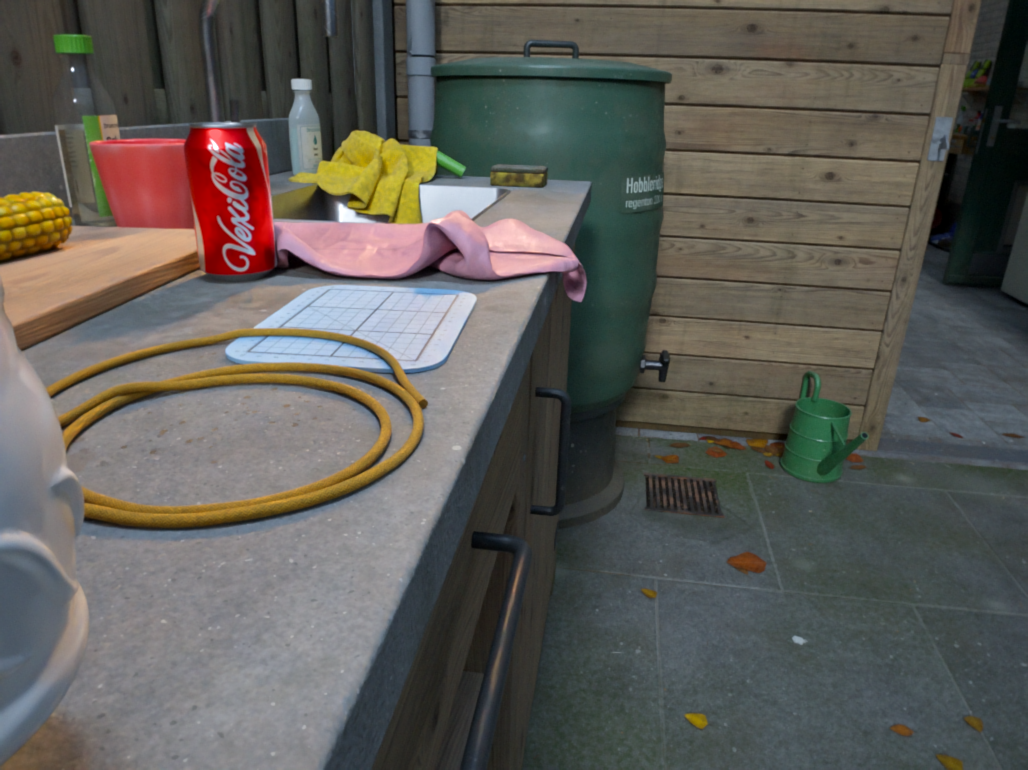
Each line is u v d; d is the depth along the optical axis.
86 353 0.418
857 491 2.149
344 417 0.343
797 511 2.035
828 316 2.258
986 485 2.200
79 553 0.237
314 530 0.254
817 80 2.012
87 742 0.167
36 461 0.116
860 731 1.314
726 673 1.448
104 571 0.228
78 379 0.373
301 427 0.332
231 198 0.551
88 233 0.675
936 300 4.363
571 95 1.496
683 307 2.319
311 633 0.205
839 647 1.523
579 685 1.410
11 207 0.553
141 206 0.718
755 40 1.998
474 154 1.581
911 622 1.600
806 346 2.305
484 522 0.535
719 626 1.580
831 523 1.980
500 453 0.591
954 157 6.574
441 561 0.279
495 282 0.600
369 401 0.350
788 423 2.412
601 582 1.716
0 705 0.115
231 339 0.447
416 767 0.371
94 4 0.966
